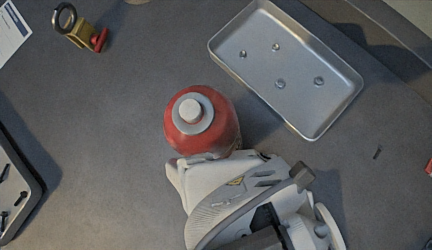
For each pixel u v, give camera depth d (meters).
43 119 0.435
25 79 0.458
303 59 0.395
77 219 0.393
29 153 0.425
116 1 0.467
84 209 0.395
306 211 0.120
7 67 0.470
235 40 0.413
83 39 0.414
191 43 0.431
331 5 0.375
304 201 0.119
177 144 0.221
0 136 0.411
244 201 0.127
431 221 0.334
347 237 0.346
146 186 0.392
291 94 0.386
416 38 0.322
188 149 0.219
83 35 0.411
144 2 0.456
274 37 0.407
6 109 0.450
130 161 0.402
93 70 0.442
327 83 0.383
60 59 0.456
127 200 0.391
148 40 0.441
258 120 0.394
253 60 0.403
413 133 0.364
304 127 0.374
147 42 0.441
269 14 0.414
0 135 0.414
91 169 0.407
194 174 0.165
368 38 0.370
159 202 0.385
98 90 0.433
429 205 0.339
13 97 0.453
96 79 0.438
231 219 0.110
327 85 0.383
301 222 0.098
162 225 0.378
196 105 0.199
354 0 0.343
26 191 0.401
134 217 0.384
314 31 0.413
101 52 0.448
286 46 0.402
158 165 0.397
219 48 0.412
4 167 0.406
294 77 0.391
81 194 0.400
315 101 0.380
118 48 0.445
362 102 0.382
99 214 0.391
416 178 0.350
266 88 0.392
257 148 0.386
